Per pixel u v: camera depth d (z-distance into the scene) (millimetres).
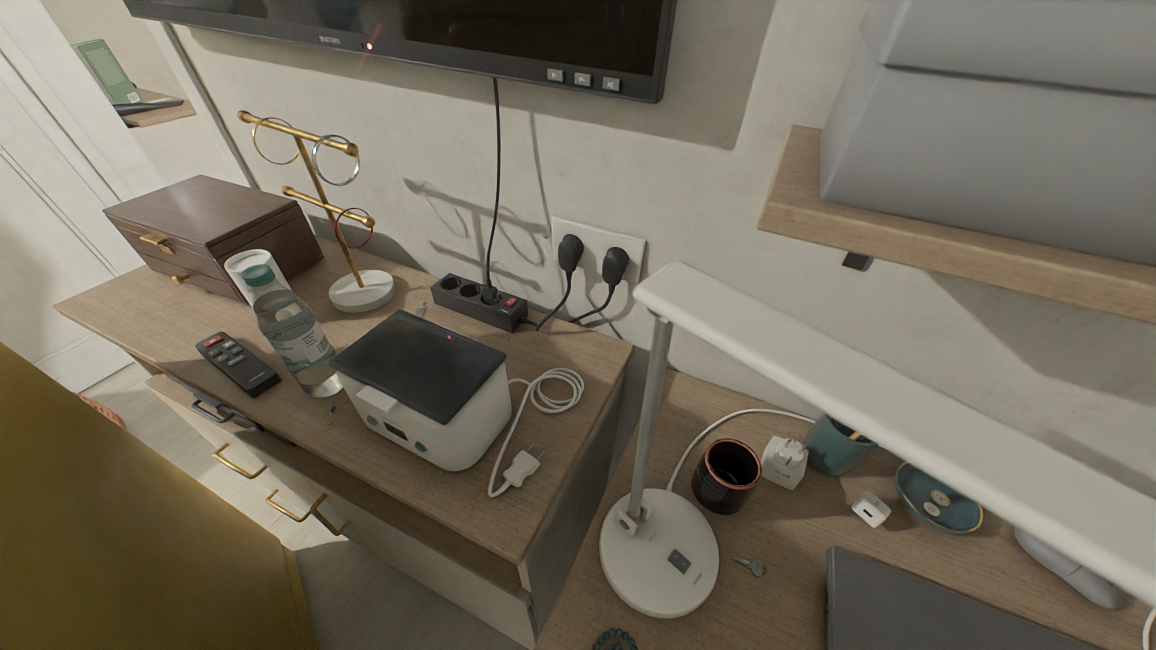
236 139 909
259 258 687
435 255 869
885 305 538
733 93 463
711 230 575
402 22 512
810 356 242
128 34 2000
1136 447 517
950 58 237
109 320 726
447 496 523
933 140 266
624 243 640
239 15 614
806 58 417
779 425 693
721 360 716
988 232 286
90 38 1900
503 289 844
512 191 678
